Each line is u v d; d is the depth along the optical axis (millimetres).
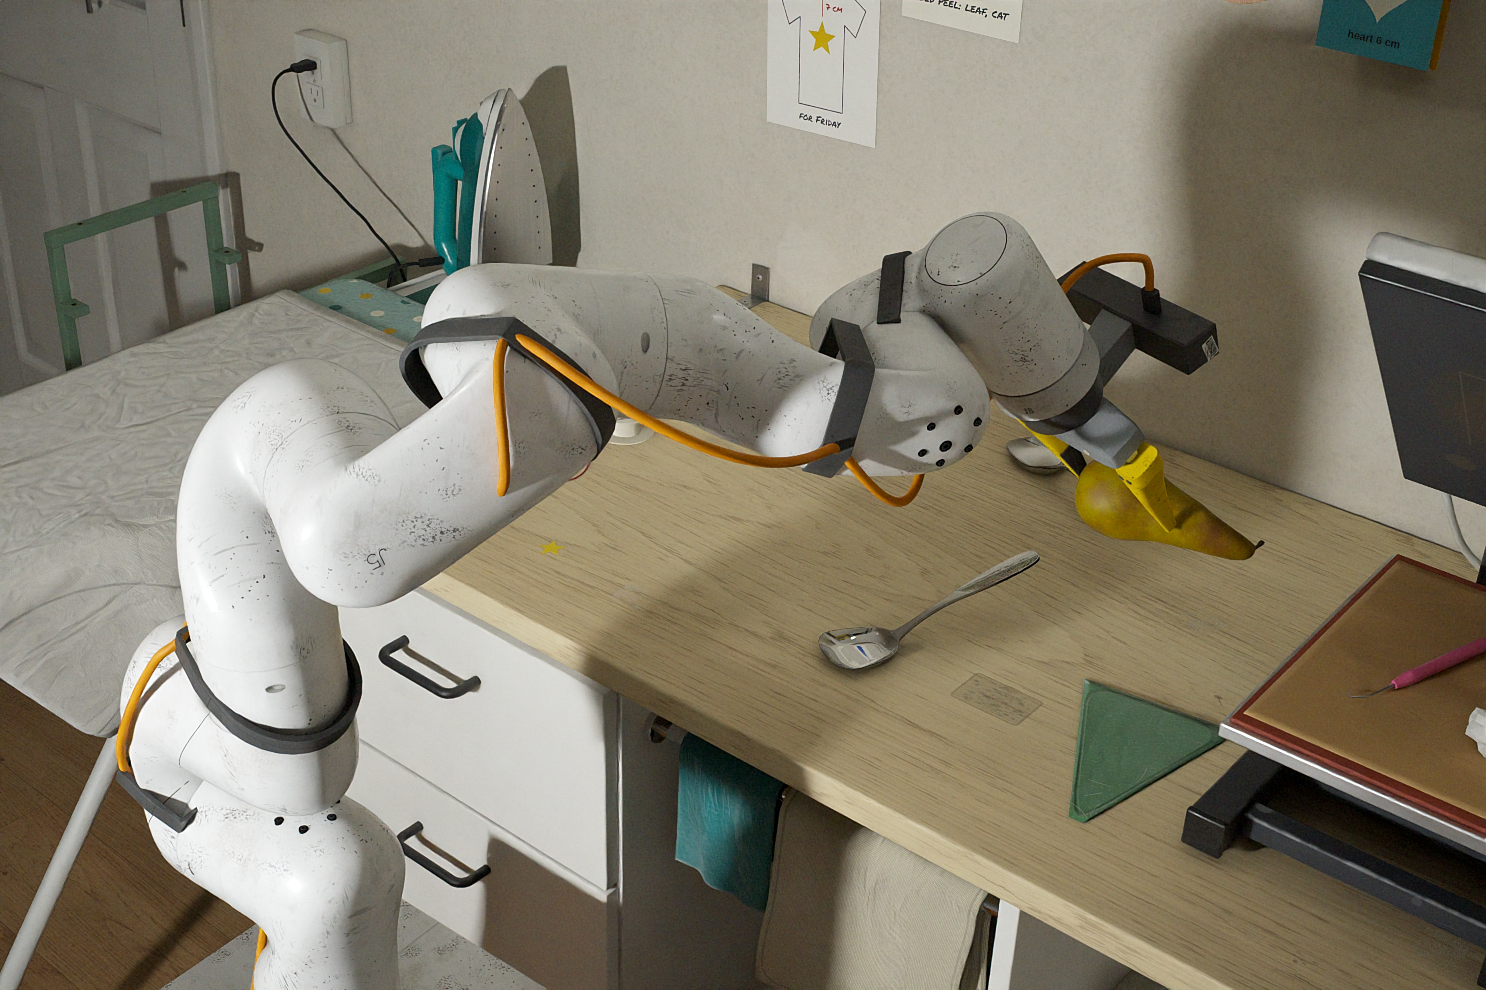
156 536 1755
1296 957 1242
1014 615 1597
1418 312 1180
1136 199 1797
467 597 1618
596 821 1638
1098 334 1241
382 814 1882
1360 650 1345
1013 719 1466
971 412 1098
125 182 2996
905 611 1598
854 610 1597
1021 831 1349
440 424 942
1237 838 1348
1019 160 1867
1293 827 1307
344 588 959
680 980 1827
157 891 2570
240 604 1026
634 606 1593
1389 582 1428
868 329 1130
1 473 1836
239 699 1053
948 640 1561
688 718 1480
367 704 1820
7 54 3086
